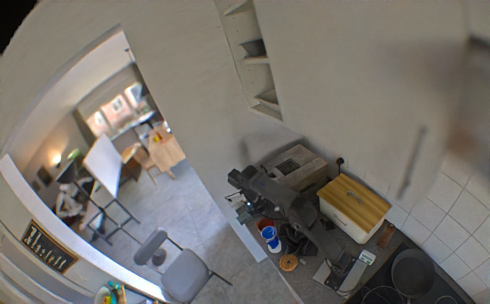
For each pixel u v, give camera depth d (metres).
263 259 1.805
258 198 0.825
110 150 2.739
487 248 0.337
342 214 0.838
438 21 0.090
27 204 0.362
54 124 2.291
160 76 0.566
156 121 4.487
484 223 0.342
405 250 0.701
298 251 0.892
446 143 0.109
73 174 1.017
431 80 0.168
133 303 1.151
